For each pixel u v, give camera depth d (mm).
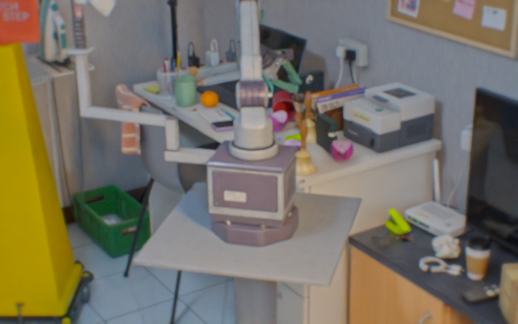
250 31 2474
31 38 3026
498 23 2688
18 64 3041
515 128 2495
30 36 3023
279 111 3240
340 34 3364
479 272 2547
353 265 2841
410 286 2622
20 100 3045
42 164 3200
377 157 2861
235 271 2272
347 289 2971
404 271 2619
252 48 2439
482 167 2634
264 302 2521
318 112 3112
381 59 3197
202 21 4218
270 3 3710
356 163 2819
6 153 3098
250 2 2536
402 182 2955
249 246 2392
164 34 4137
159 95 3419
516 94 2708
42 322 3249
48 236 3194
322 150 2920
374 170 2871
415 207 2915
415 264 2647
